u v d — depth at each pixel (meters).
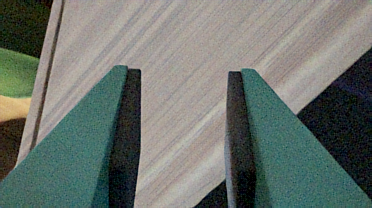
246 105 0.115
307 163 0.090
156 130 0.229
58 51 0.354
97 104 0.108
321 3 0.189
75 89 0.308
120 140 0.103
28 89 0.468
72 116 0.103
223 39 0.223
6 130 0.557
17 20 0.451
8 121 0.552
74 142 0.094
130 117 0.109
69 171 0.086
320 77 0.181
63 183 0.083
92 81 0.296
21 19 0.453
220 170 0.198
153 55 0.259
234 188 0.103
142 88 0.253
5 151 0.568
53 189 0.082
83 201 0.079
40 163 0.088
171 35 0.255
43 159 0.089
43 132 0.314
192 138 0.211
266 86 0.117
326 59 0.179
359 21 0.173
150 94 0.245
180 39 0.248
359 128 1.531
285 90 0.184
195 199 0.203
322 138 1.545
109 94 0.112
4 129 0.557
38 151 0.091
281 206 0.080
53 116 0.313
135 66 0.268
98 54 0.306
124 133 0.105
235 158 0.103
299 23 0.193
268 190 0.083
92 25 0.332
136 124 0.116
